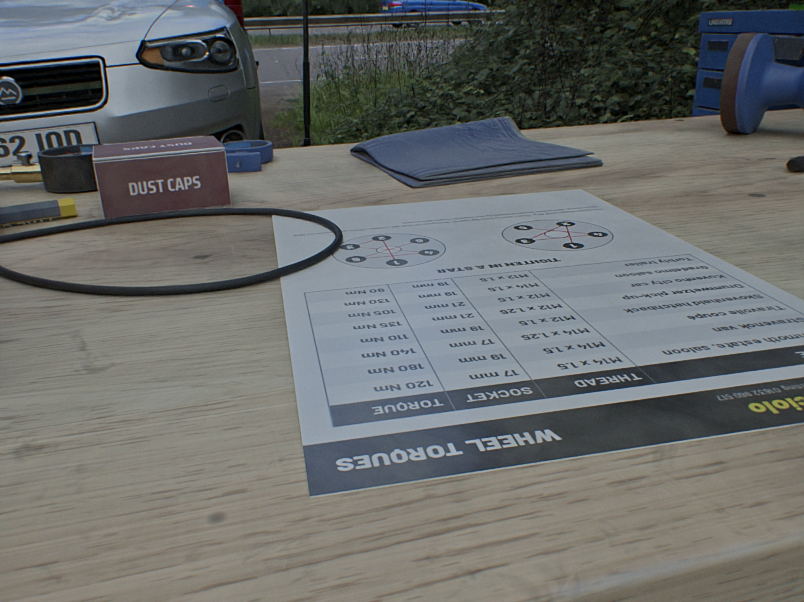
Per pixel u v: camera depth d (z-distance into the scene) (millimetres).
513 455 199
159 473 198
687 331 272
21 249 403
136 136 2667
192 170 463
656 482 187
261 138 3327
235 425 220
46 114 2540
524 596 152
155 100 2667
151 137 2695
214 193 473
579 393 231
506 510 178
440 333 277
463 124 662
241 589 156
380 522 176
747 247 365
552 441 205
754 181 501
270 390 240
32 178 547
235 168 587
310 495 186
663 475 190
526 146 616
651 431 209
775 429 209
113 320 302
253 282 335
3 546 172
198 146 470
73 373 257
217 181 471
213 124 2840
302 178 559
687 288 313
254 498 186
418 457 200
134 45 2655
